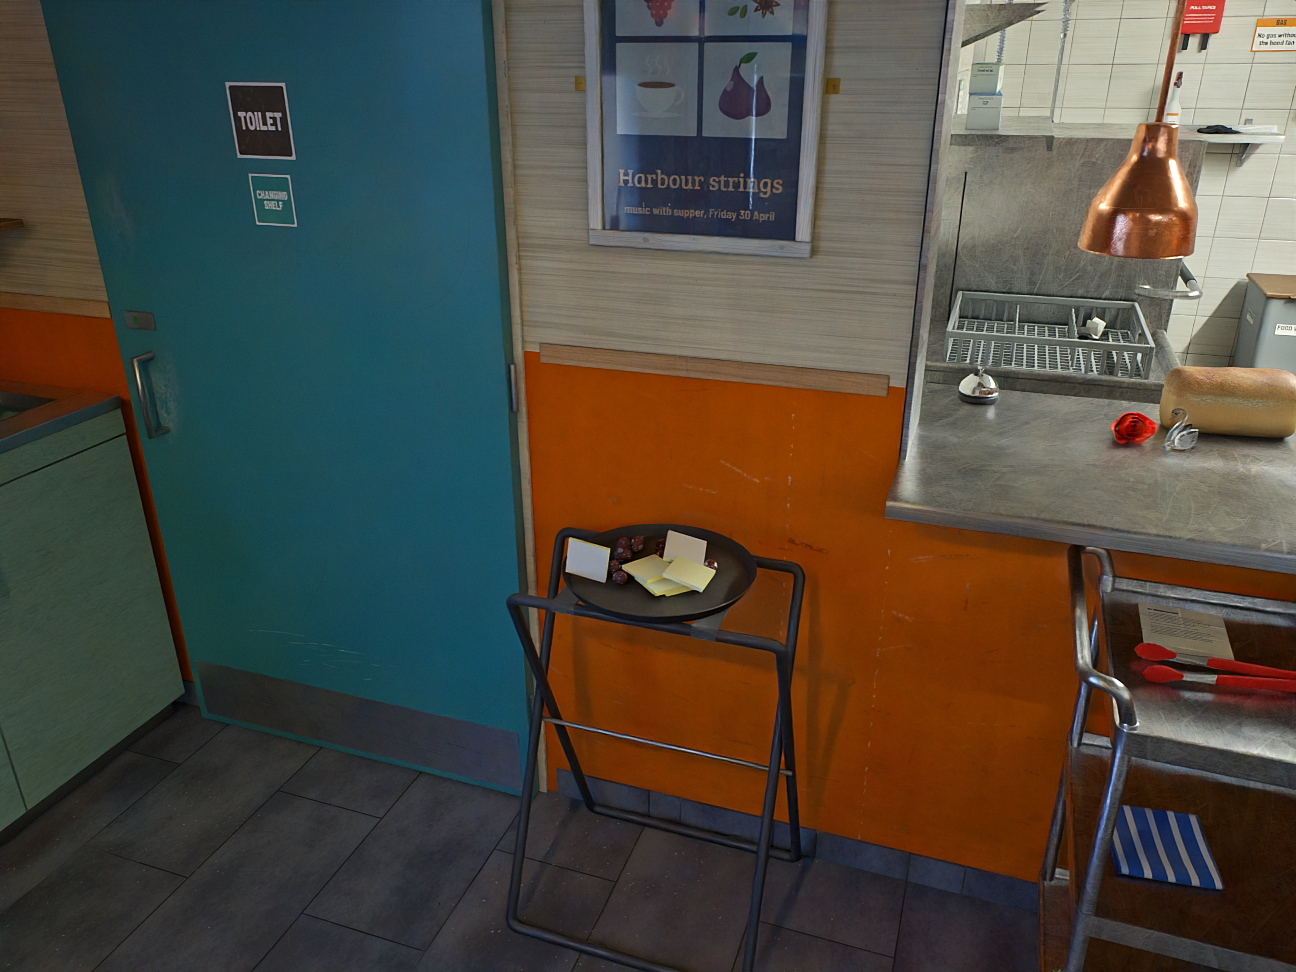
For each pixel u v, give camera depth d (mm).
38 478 2200
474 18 1736
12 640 2193
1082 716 1831
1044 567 1823
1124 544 1558
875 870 2210
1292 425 1880
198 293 2173
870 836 2188
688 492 2013
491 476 2096
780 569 1901
